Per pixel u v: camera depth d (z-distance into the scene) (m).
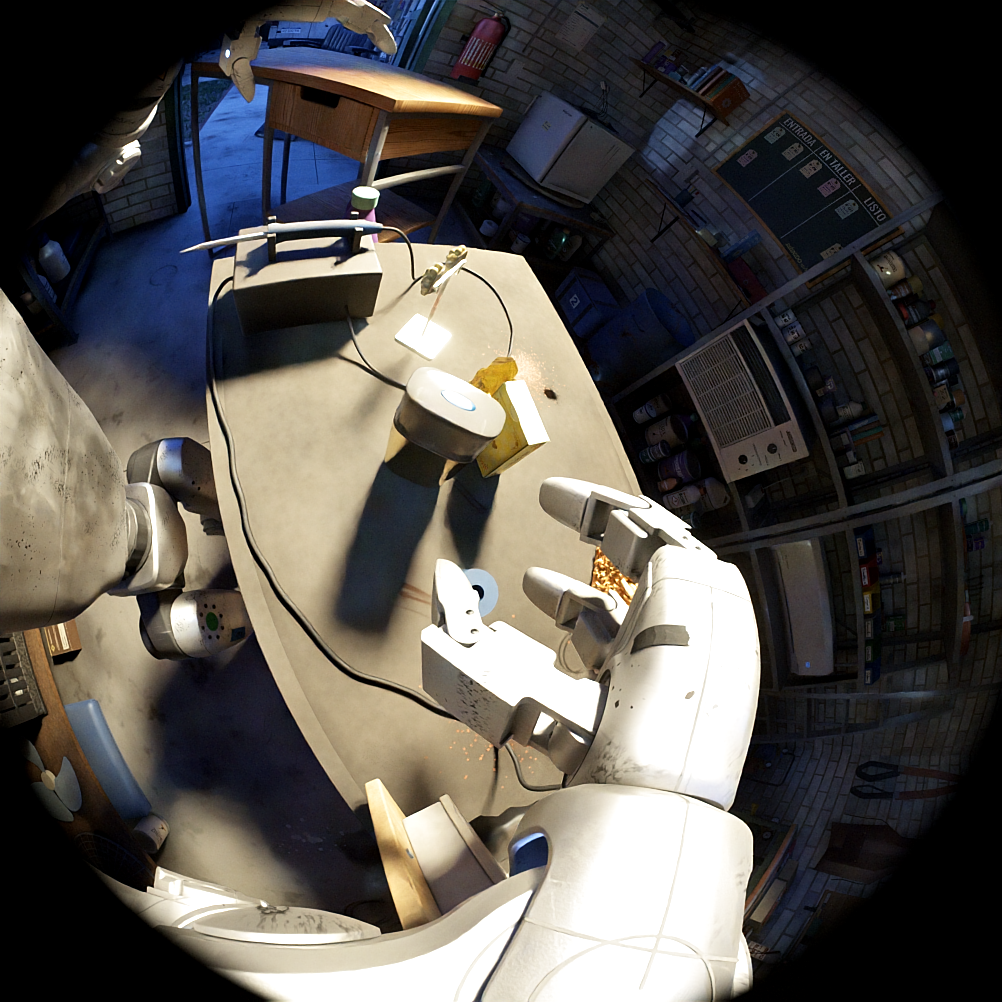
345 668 0.238
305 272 0.229
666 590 0.079
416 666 0.269
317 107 0.342
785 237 0.870
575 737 0.067
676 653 0.063
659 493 1.664
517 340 0.424
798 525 0.998
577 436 0.426
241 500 0.230
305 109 0.345
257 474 0.245
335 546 0.265
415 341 0.347
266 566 0.229
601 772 0.051
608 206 1.578
